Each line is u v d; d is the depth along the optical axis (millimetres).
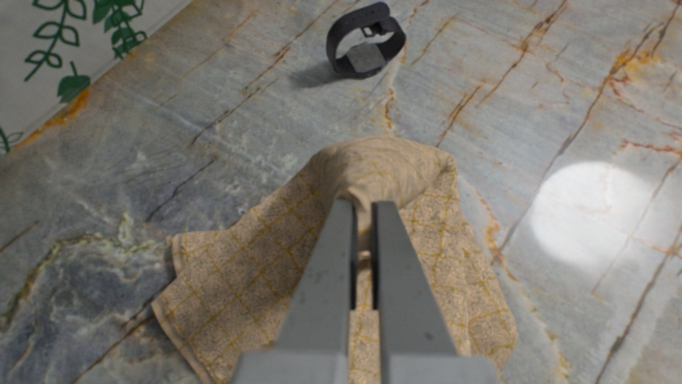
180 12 418
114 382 295
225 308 294
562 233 329
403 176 198
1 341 307
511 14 410
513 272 318
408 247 118
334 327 91
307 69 391
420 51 396
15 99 342
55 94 367
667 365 293
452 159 305
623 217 333
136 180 352
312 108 375
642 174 346
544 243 326
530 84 380
